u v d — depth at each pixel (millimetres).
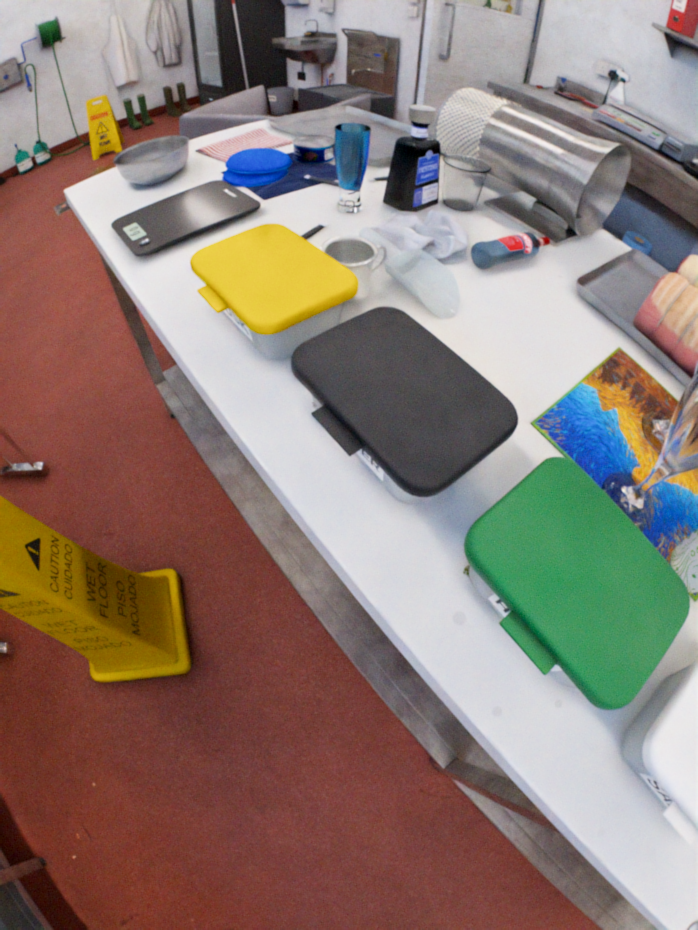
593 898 599
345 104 1563
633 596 264
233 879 809
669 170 1122
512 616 269
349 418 336
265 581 1248
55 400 1583
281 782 965
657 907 177
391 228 558
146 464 1436
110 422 1525
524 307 522
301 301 404
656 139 1140
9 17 1760
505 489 389
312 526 371
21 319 1867
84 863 778
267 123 912
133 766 958
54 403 1575
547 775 264
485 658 315
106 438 1489
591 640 250
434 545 363
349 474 396
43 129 3062
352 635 985
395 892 797
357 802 939
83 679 1072
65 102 2979
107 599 847
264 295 409
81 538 1295
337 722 1052
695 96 1102
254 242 461
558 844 700
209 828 886
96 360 1688
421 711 895
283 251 450
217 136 867
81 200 715
